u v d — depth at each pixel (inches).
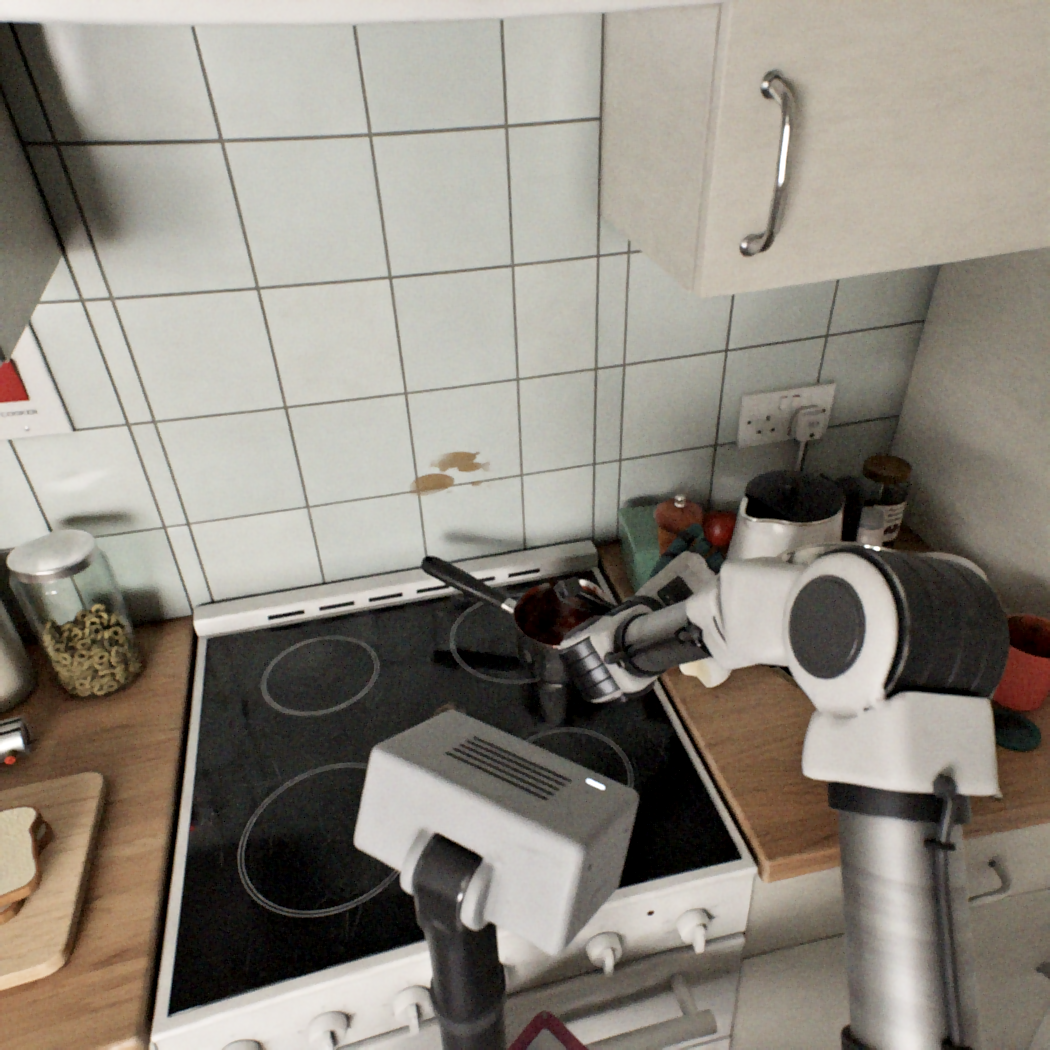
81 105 36.41
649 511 51.99
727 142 30.89
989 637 21.00
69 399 42.38
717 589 26.77
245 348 42.93
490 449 49.39
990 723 21.18
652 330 47.82
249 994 33.51
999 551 49.36
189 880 37.25
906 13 30.23
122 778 41.42
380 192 40.57
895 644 20.15
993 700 44.16
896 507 52.30
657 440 51.92
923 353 52.66
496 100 39.73
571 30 39.04
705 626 27.30
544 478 51.41
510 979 37.10
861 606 20.70
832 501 43.04
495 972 22.98
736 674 45.75
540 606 48.60
